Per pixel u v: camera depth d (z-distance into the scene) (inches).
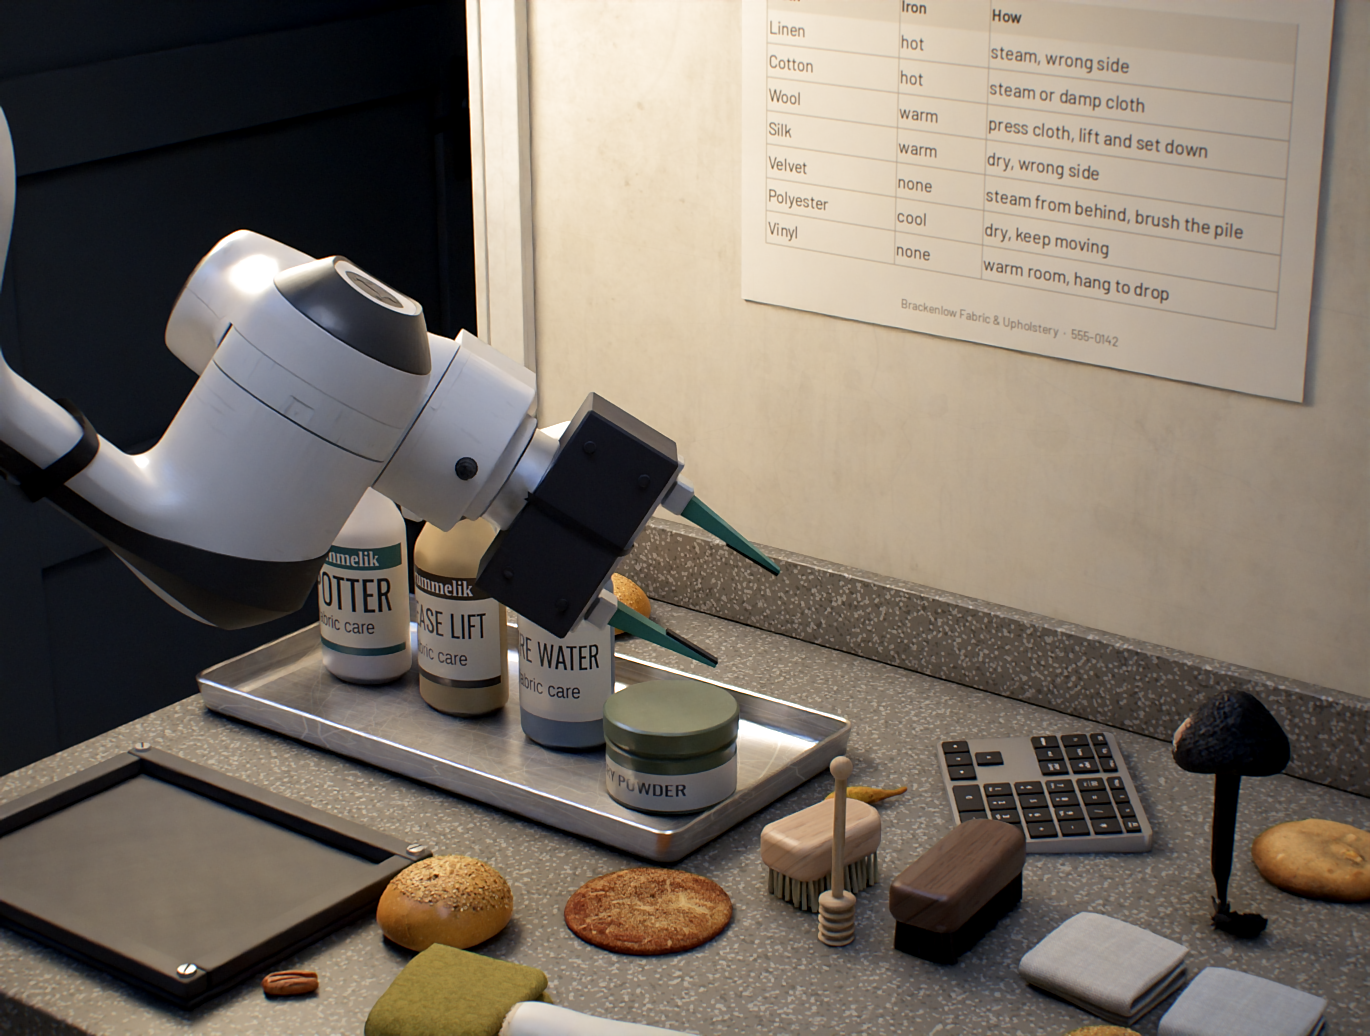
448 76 122.58
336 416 46.75
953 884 54.18
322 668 69.47
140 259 109.90
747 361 70.99
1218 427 62.49
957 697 67.75
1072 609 66.57
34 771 63.76
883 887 57.70
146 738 65.59
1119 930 54.12
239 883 57.57
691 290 71.53
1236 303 61.17
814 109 67.17
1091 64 61.82
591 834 59.63
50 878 57.85
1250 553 62.90
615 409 52.68
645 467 51.34
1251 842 59.70
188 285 50.00
